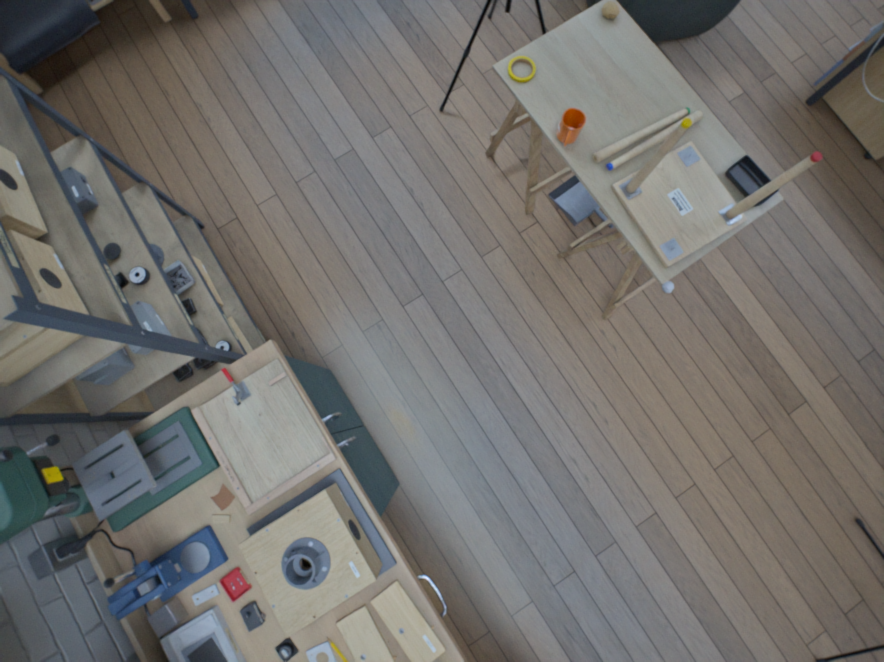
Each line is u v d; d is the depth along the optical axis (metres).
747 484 2.206
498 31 2.613
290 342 2.318
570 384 2.285
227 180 2.461
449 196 2.447
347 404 2.065
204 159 2.481
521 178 2.464
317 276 2.374
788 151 2.495
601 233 2.414
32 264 1.053
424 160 2.480
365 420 2.255
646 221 1.626
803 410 2.265
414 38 2.604
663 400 2.273
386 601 1.277
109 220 1.550
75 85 2.557
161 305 1.501
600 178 1.674
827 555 2.152
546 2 2.646
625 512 2.186
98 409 1.446
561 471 2.217
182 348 1.359
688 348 2.315
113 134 2.506
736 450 2.233
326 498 1.187
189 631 1.265
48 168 1.227
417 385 2.284
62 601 1.137
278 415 1.358
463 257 2.391
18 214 1.101
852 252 2.400
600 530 2.172
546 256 2.393
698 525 2.176
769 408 2.266
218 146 2.494
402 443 2.238
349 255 2.393
